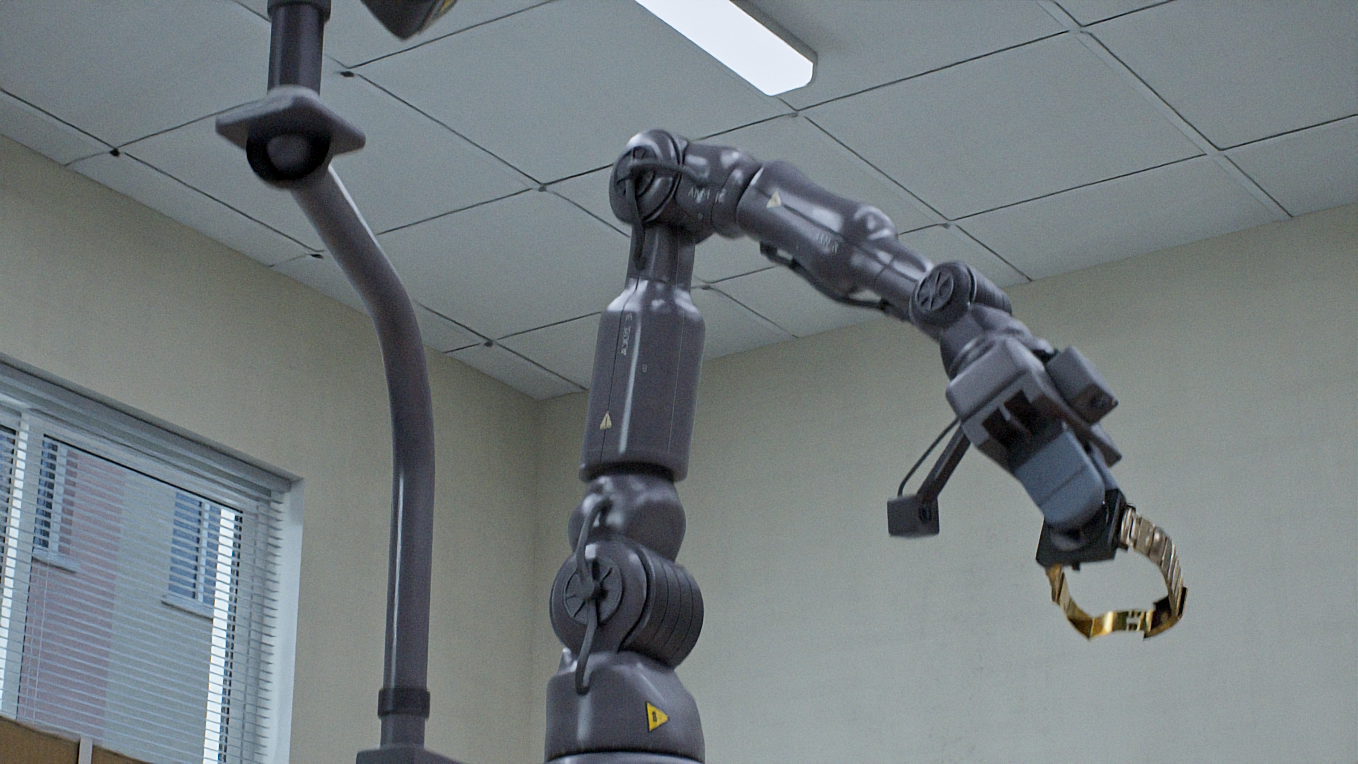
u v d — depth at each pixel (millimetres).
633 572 1773
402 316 1623
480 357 6628
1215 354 5853
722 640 6353
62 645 5433
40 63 5222
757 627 6308
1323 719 5459
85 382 5565
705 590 6425
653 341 1834
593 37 5114
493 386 6753
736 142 5523
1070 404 1576
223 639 5837
